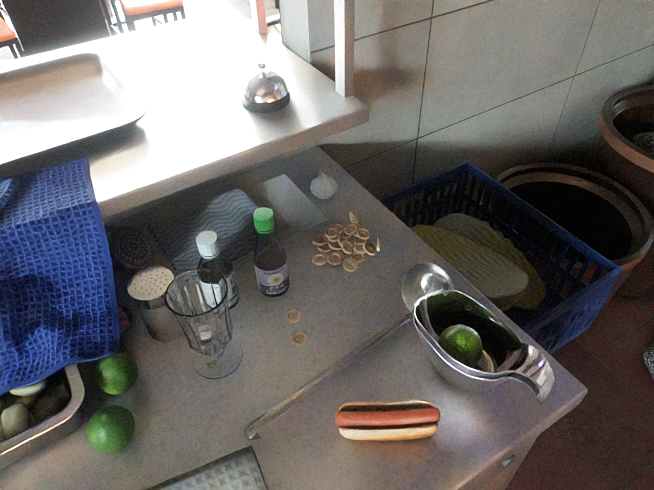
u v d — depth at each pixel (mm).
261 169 1037
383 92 1125
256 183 1005
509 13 1193
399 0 1001
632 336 1677
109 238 807
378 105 1141
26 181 721
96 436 588
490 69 1277
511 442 624
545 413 650
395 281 814
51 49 3093
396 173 1322
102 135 799
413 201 1440
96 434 588
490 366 682
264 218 693
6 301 651
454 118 1316
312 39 947
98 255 719
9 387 640
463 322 704
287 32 1011
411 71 1133
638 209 1378
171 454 622
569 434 1446
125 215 955
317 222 918
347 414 614
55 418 590
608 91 1669
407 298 775
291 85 914
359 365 706
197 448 627
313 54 968
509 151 1558
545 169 1528
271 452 621
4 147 783
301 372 700
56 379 673
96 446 594
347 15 782
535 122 1540
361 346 710
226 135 801
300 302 788
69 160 761
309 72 949
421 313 689
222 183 1007
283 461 613
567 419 1478
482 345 702
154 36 1083
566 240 1115
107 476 605
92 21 3122
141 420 655
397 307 777
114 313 712
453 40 1147
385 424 614
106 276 732
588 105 1653
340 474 601
